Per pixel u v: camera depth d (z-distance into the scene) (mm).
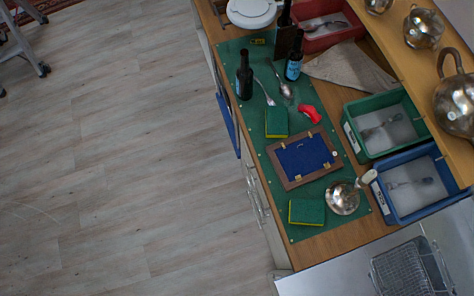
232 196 1776
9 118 1998
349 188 802
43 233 1698
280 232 876
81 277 1609
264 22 936
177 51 2163
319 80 1056
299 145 935
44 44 2246
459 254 831
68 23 2320
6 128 1968
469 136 549
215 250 1667
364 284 814
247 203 1760
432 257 838
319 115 989
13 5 2459
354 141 914
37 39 2273
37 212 1745
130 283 1601
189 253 1662
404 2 752
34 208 1755
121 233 1702
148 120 1962
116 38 2230
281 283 821
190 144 1897
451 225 865
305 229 871
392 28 715
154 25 2265
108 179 1821
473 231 845
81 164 1859
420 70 668
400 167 931
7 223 1717
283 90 1037
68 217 1735
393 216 806
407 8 744
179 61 2129
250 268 1630
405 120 991
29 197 1781
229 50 1105
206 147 1888
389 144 959
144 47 2186
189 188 1796
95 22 2306
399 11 739
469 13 660
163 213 1744
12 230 1701
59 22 2331
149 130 1936
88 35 2255
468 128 533
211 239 1689
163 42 2198
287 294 810
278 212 891
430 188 904
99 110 1998
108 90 2055
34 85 2097
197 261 1646
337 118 1002
